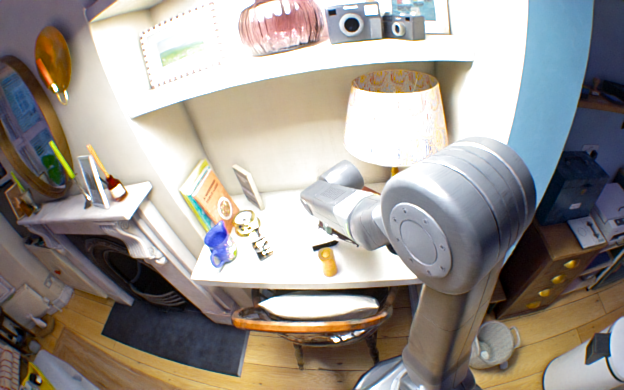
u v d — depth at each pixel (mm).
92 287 1524
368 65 769
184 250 1038
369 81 741
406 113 561
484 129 486
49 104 548
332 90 842
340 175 505
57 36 383
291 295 909
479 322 238
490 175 140
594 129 749
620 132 705
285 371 1242
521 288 975
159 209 891
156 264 975
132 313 1614
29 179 809
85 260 1310
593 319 924
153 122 729
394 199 176
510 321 1166
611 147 778
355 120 648
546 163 417
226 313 1356
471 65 483
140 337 1449
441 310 196
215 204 962
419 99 546
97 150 702
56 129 603
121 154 712
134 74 619
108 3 377
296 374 1222
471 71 491
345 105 877
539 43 266
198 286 1153
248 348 1372
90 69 496
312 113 908
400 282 762
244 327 528
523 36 271
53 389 647
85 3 363
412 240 174
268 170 1105
